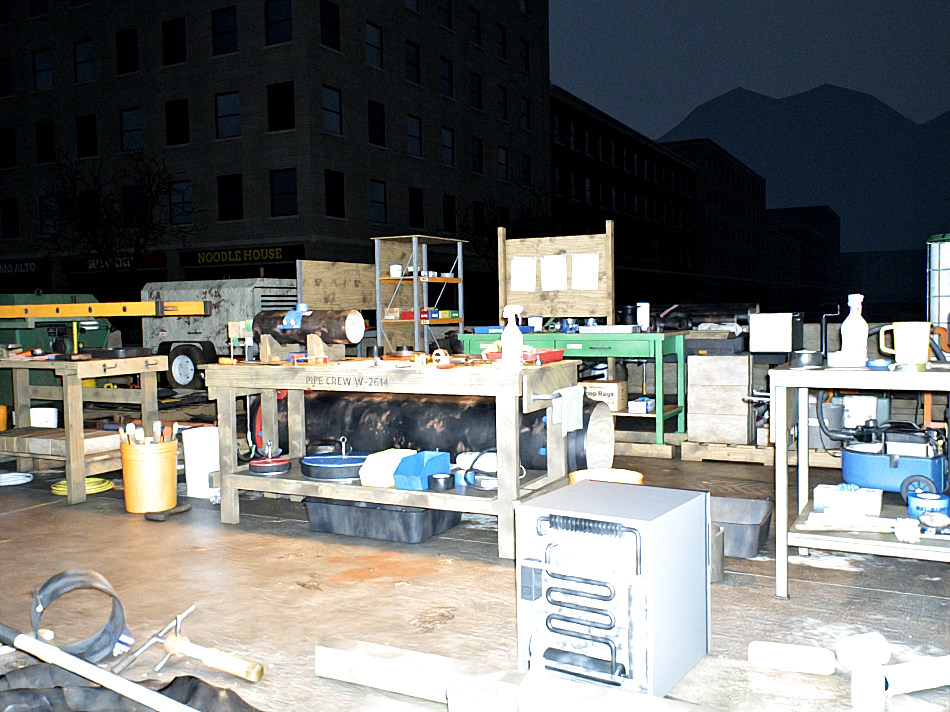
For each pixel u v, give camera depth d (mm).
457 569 3590
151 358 5337
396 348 8687
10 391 9383
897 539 3035
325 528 4211
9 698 2061
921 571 3459
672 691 2424
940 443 4575
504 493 3723
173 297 11629
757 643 2571
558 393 3757
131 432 4882
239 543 4059
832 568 3515
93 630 2982
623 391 6462
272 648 2789
